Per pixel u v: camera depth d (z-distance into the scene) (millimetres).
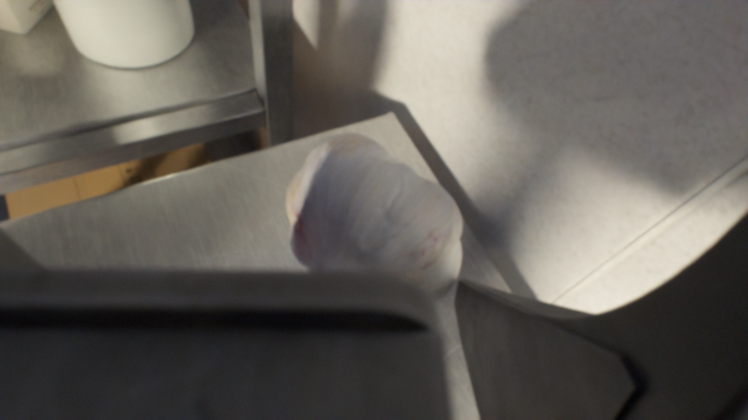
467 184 375
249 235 321
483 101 324
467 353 136
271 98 467
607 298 280
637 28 212
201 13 536
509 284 368
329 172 134
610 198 255
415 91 400
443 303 316
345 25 483
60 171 423
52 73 459
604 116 242
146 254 304
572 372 74
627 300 267
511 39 282
